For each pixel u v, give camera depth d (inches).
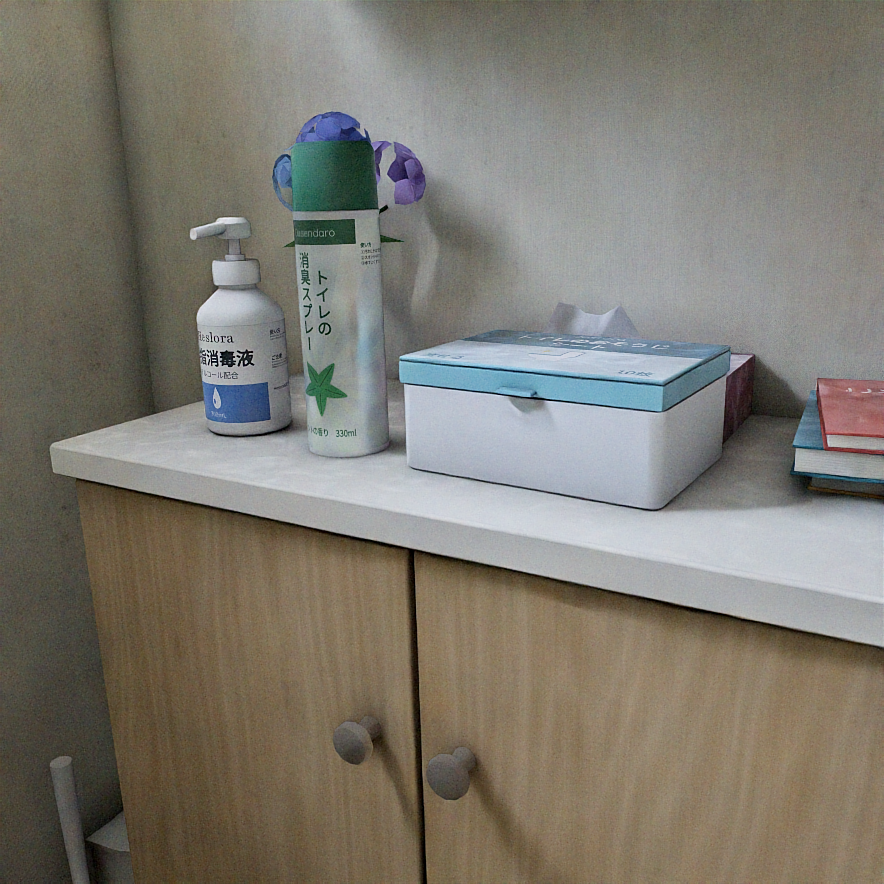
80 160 39.35
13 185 36.77
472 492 22.31
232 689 26.92
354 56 33.72
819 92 25.96
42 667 40.68
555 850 21.91
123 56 39.86
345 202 23.79
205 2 36.74
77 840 38.62
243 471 24.59
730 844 19.31
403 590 22.39
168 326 42.65
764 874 19.06
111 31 39.87
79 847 38.76
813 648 17.29
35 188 37.64
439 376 23.01
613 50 28.71
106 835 43.05
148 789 30.67
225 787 28.33
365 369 25.16
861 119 25.58
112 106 40.46
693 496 21.55
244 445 27.20
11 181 36.67
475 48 31.13
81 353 40.56
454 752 22.63
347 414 25.29
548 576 19.59
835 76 25.65
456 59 31.60
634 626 19.22
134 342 43.08
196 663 27.53
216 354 27.43
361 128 34.34
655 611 18.87
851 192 26.17
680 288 29.48
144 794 30.88
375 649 23.40
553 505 21.21
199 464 25.37
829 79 25.74
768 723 18.16
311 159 23.55
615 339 25.23
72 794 38.06
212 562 25.95
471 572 21.14
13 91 36.29
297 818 26.83
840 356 27.43
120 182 41.31
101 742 44.15
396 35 32.59
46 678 40.93
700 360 21.83
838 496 21.25
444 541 20.81
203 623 26.86
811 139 26.37
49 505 40.02
